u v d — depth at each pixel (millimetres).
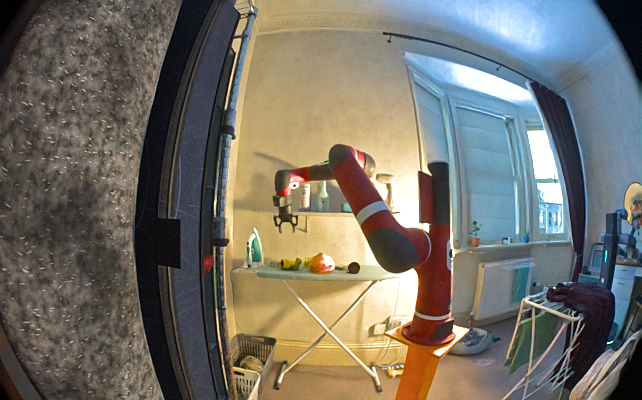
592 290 361
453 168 1850
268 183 1615
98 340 75
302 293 1549
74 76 57
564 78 1070
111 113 97
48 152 53
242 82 1594
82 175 80
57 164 61
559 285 566
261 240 1595
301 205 1475
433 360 594
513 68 1461
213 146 491
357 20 1563
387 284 1504
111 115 97
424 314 613
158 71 143
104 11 55
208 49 202
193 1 180
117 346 89
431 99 1807
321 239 1562
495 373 922
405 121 1560
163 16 117
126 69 99
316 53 1654
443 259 617
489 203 1859
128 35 88
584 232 1135
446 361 1299
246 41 518
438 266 623
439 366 1258
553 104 1272
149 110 147
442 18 1291
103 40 68
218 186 490
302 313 1540
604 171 776
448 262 613
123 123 111
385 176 1409
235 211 1623
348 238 1547
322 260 1232
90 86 73
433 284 619
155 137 165
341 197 1567
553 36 663
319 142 1603
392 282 1502
